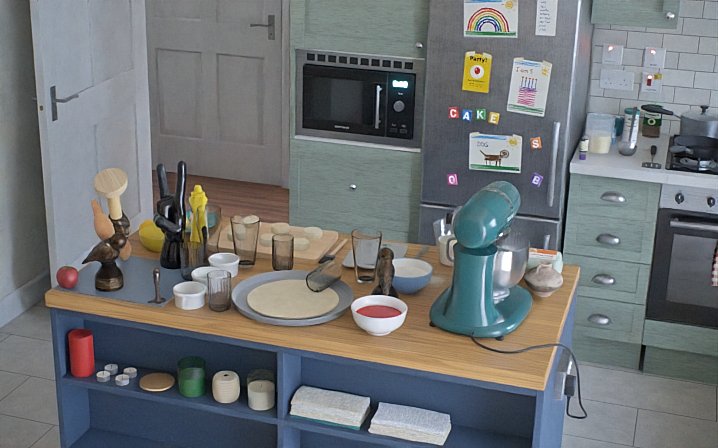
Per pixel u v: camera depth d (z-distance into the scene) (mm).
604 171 4280
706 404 4343
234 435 3158
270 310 2910
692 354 4495
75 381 3100
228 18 6573
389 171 4609
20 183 4882
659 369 4560
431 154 4432
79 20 4802
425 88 4360
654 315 4438
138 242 3388
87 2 4849
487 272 2767
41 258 5124
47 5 4499
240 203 6506
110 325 3170
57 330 3064
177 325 2904
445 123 4372
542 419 2689
